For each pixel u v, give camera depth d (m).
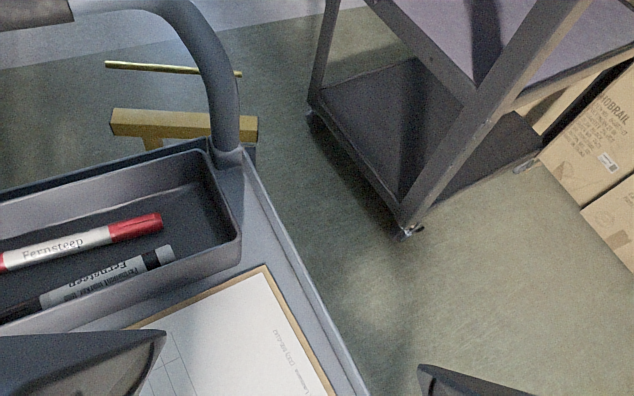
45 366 0.053
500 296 1.358
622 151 1.408
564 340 1.315
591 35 1.015
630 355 1.326
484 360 1.240
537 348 1.287
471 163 1.373
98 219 0.352
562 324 1.343
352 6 2.035
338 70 1.782
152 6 0.321
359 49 1.876
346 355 0.309
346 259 1.336
